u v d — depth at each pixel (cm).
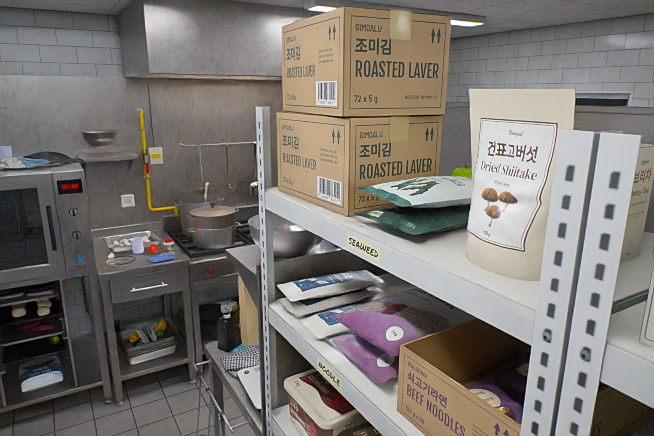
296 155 105.8
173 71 245.4
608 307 45.8
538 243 60.0
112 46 304.4
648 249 73.8
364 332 91.9
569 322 50.3
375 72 87.9
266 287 123.2
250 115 361.3
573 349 49.5
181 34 243.4
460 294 63.1
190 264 286.7
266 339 128.0
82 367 297.6
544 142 58.2
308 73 97.9
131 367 291.6
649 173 66.8
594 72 318.5
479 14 292.5
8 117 284.6
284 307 123.8
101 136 291.2
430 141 99.1
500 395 79.0
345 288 121.4
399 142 94.6
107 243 300.3
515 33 366.4
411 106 93.2
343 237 87.1
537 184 58.8
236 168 365.1
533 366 54.2
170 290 283.5
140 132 324.1
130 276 269.1
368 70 87.1
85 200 254.3
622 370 45.6
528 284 60.2
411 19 88.6
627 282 61.0
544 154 58.2
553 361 51.8
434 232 78.3
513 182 61.7
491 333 93.1
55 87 293.3
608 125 87.8
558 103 55.7
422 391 76.9
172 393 297.5
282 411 135.7
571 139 46.8
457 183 82.8
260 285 127.1
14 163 251.4
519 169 61.2
